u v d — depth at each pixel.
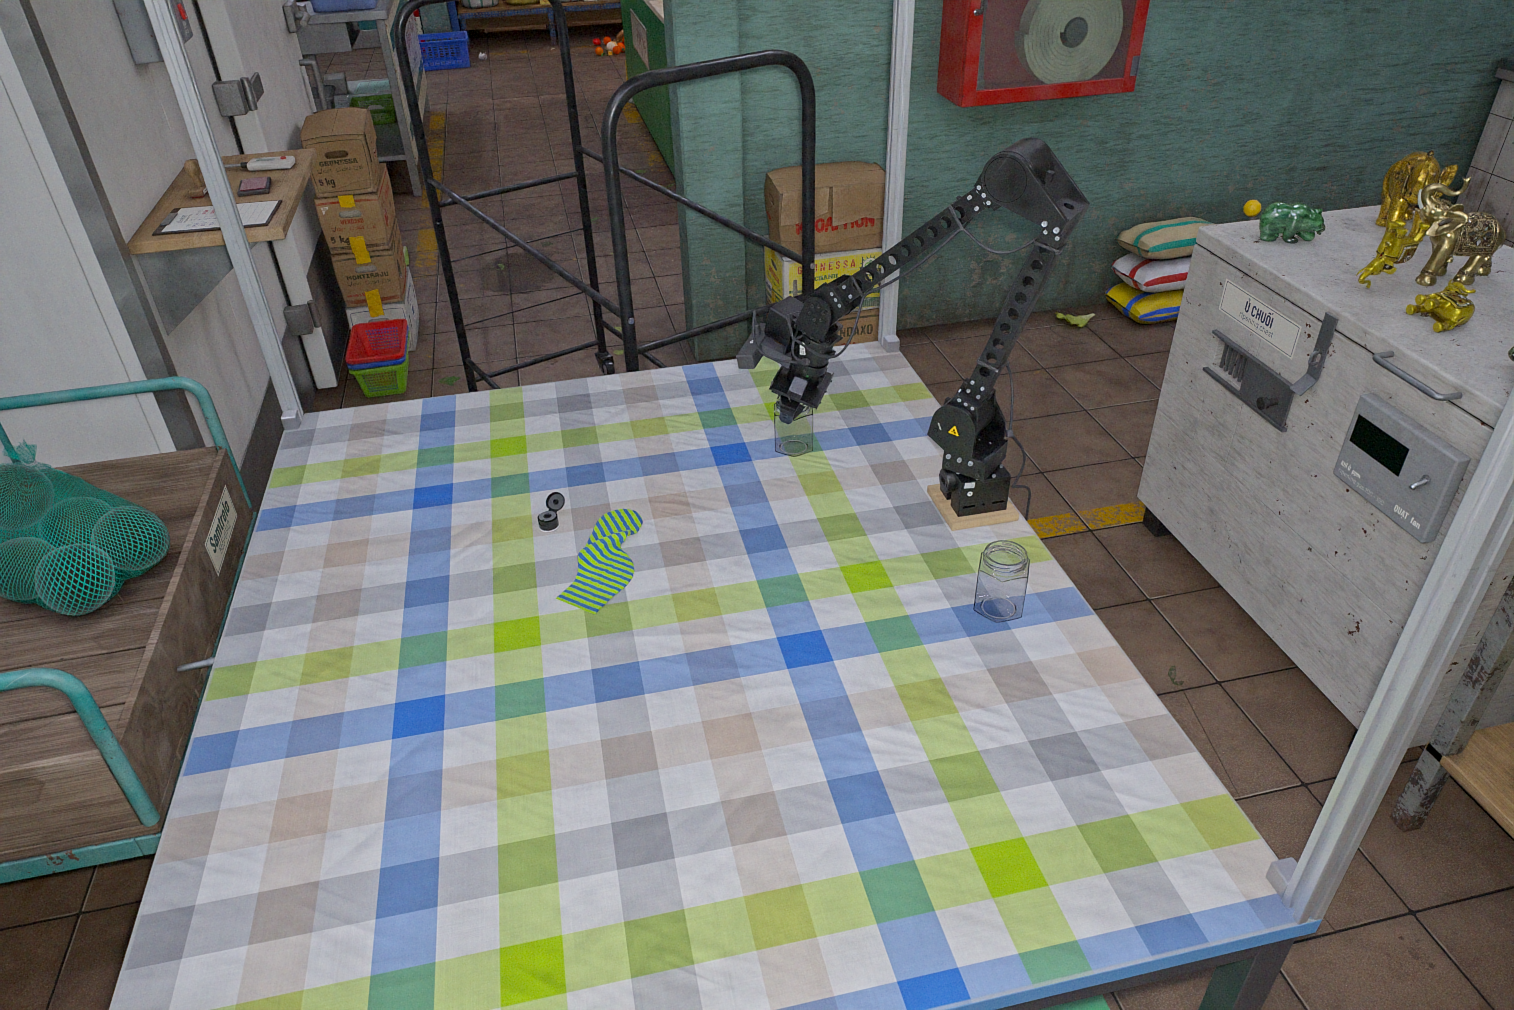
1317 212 2.229
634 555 1.620
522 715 1.348
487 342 3.886
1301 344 2.107
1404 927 1.846
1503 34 3.759
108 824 1.478
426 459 1.868
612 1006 1.024
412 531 1.688
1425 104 3.849
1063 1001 1.079
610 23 8.943
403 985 1.048
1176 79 3.567
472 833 1.198
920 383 2.050
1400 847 1.981
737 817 1.207
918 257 3.725
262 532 1.697
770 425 1.933
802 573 1.572
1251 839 1.163
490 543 1.656
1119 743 1.282
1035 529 2.840
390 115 5.624
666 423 1.949
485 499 1.758
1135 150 3.683
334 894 1.137
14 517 1.845
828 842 1.175
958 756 1.272
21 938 1.903
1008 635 1.447
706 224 3.423
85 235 2.069
